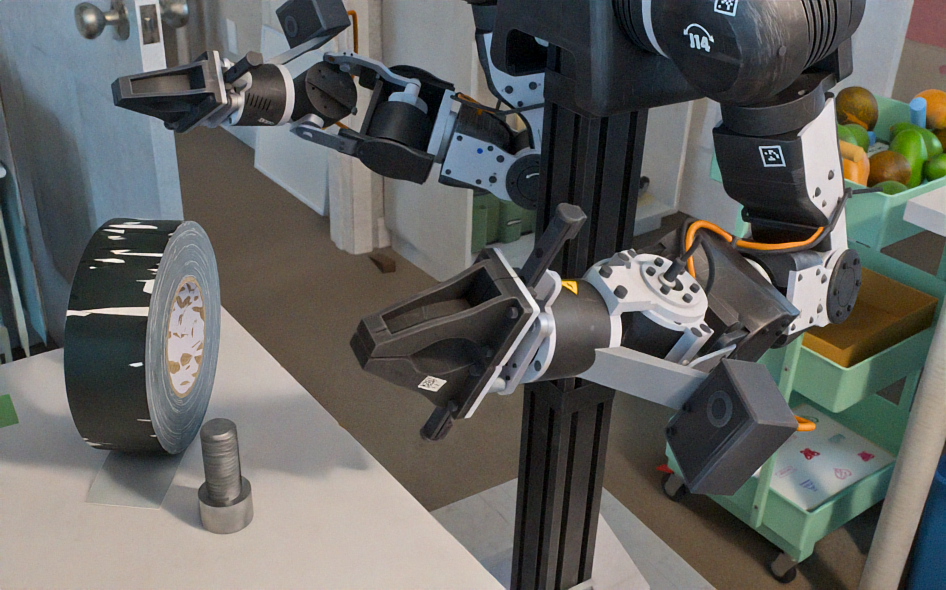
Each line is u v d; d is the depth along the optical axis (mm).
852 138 1569
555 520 959
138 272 556
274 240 2965
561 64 779
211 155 3557
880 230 1417
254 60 798
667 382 561
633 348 578
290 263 2838
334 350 2437
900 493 1524
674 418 577
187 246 607
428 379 509
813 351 1571
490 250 508
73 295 550
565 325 525
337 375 2341
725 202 3072
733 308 623
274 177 3360
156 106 847
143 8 1399
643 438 2165
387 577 541
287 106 888
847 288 736
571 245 824
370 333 475
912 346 1636
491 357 505
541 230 857
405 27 2553
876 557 1593
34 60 1891
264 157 3402
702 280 633
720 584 1789
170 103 855
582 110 767
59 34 1705
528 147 932
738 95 622
